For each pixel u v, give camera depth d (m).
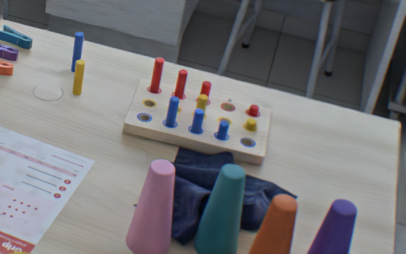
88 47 2.103
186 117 1.863
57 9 3.356
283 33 3.723
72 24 3.445
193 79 2.032
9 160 1.737
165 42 3.277
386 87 3.454
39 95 1.925
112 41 3.425
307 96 3.191
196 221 1.585
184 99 1.916
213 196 1.526
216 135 1.823
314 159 1.830
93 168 1.742
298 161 1.819
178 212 1.655
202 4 3.782
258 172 1.778
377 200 1.741
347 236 1.461
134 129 1.829
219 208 1.520
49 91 1.941
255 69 3.473
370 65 3.358
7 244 1.551
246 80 3.404
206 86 1.884
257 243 1.491
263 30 3.728
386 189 1.771
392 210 1.721
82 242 1.573
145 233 1.535
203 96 1.849
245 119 1.876
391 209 1.723
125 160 1.771
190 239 1.589
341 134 1.910
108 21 3.311
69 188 1.686
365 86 3.338
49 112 1.878
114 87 1.976
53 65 2.026
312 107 1.983
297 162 1.816
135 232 1.549
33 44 2.091
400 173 3.020
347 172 1.804
